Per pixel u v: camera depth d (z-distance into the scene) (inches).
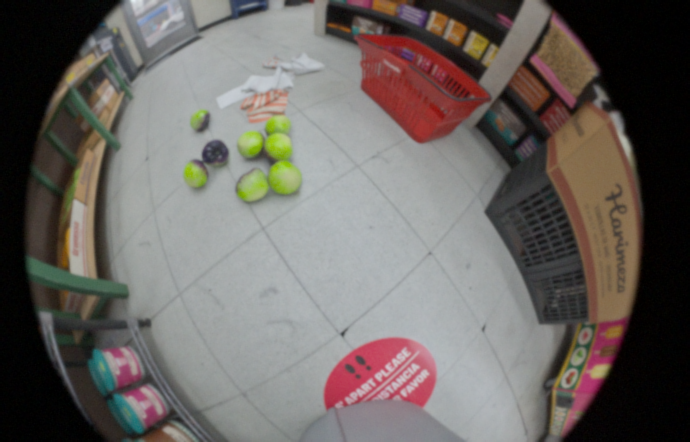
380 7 19.26
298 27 37.05
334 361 14.29
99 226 15.36
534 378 11.93
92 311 7.75
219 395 11.95
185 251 16.15
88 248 9.32
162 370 11.55
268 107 22.38
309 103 23.04
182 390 11.24
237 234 17.11
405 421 8.57
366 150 20.88
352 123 22.15
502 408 11.06
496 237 18.85
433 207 19.27
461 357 14.45
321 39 32.59
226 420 10.90
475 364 14.08
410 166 20.68
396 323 15.57
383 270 16.98
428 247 17.88
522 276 17.26
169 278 15.10
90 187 11.68
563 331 14.14
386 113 23.35
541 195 10.99
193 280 15.39
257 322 14.89
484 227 19.11
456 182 20.66
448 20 13.73
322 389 13.34
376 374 13.99
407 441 6.06
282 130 18.61
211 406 11.26
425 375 13.92
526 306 16.16
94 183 12.26
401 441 6.19
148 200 17.47
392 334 15.25
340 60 28.23
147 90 27.50
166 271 15.27
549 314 12.97
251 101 22.21
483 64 15.12
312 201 18.54
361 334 15.17
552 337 14.12
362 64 20.10
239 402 12.02
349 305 15.90
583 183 5.31
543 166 10.59
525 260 17.97
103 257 14.14
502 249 18.43
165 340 12.93
